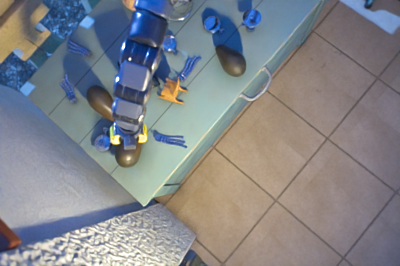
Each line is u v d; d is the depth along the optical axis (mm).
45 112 941
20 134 874
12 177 638
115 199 1006
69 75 951
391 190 1323
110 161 902
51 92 948
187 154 886
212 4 943
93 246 612
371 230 1307
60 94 945
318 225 1328
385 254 1290
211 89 906
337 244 1311
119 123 595
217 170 1398
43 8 916
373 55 1410
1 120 859
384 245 1295
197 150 1122
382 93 1383
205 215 1375
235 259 1338
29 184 667
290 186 1361
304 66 1431
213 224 1367
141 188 883
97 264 567
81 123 926
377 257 1291
